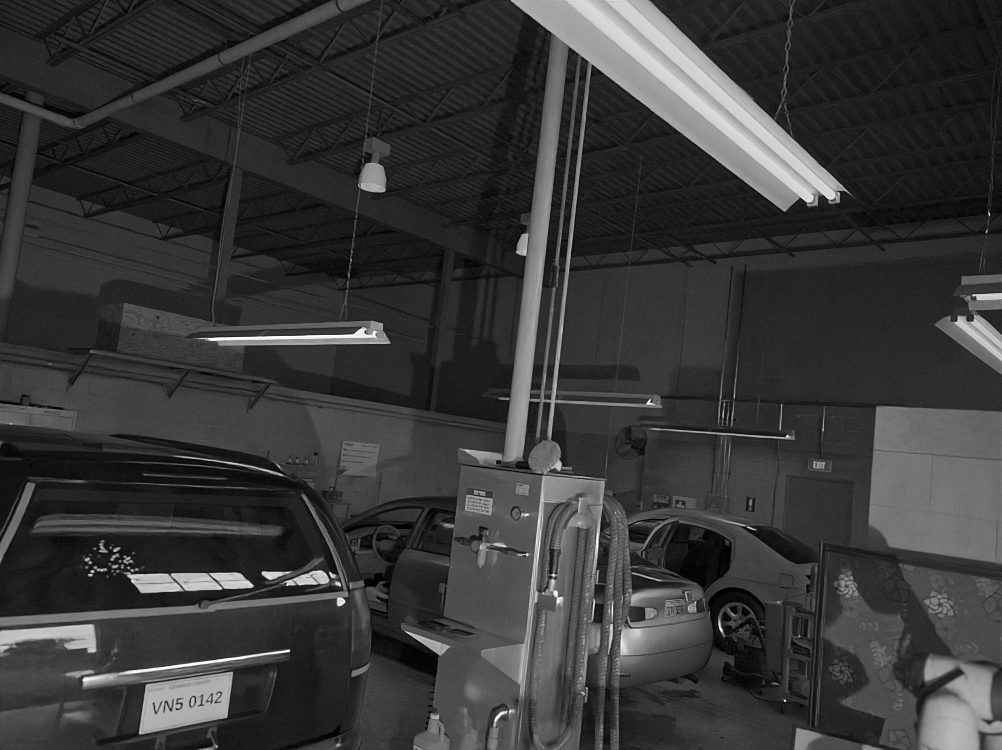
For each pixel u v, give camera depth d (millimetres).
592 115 9616
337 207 12484
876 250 12314
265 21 8363
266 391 11461
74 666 2445
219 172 12475
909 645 2796
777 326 13153
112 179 14543
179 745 2672
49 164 14175
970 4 6809
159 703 2642
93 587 3687
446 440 14184
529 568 4147
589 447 15229
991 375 11088
